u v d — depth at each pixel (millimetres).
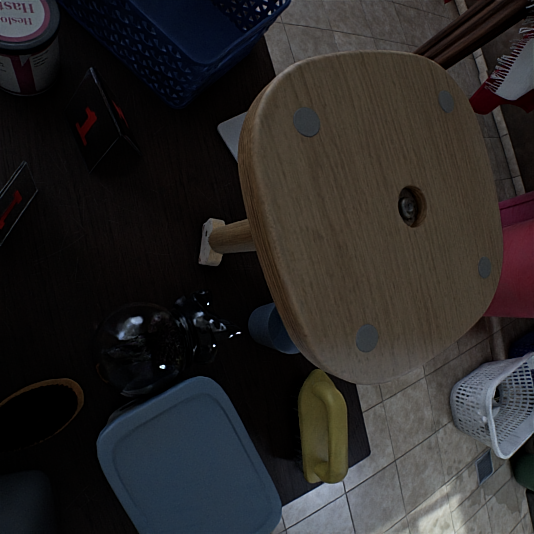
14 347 359
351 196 150
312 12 1677
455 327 181
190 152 477
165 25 475
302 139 140
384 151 158
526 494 2001
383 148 158
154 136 458
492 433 1501
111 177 428
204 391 344
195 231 468
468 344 1879
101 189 421
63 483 361
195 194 474
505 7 1166
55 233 392
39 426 335
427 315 171
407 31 2014
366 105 154
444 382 1758
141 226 438
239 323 479
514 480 1967
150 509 307
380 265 157
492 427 1496
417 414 1649
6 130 378
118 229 425
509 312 1570
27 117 389
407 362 166
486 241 192
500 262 199
